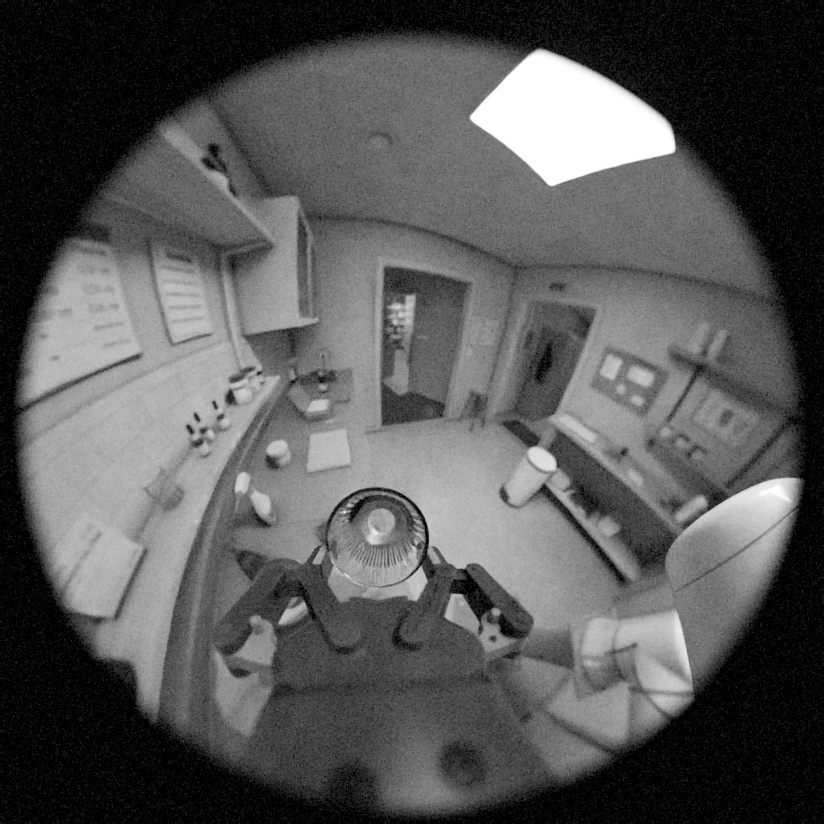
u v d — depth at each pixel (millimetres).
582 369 1258
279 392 1104
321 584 60
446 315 2446
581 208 319
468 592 79
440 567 90
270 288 539
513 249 1151
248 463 599
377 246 1132
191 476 225
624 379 870
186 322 243
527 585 855
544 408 2836
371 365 1852
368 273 1273
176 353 233
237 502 456
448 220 915
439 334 2675
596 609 523
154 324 141
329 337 1511
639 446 794
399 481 1719
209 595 171
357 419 1013
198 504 186
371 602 59
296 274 575
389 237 1103
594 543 1008
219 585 218
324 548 102
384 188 559
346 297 1345
